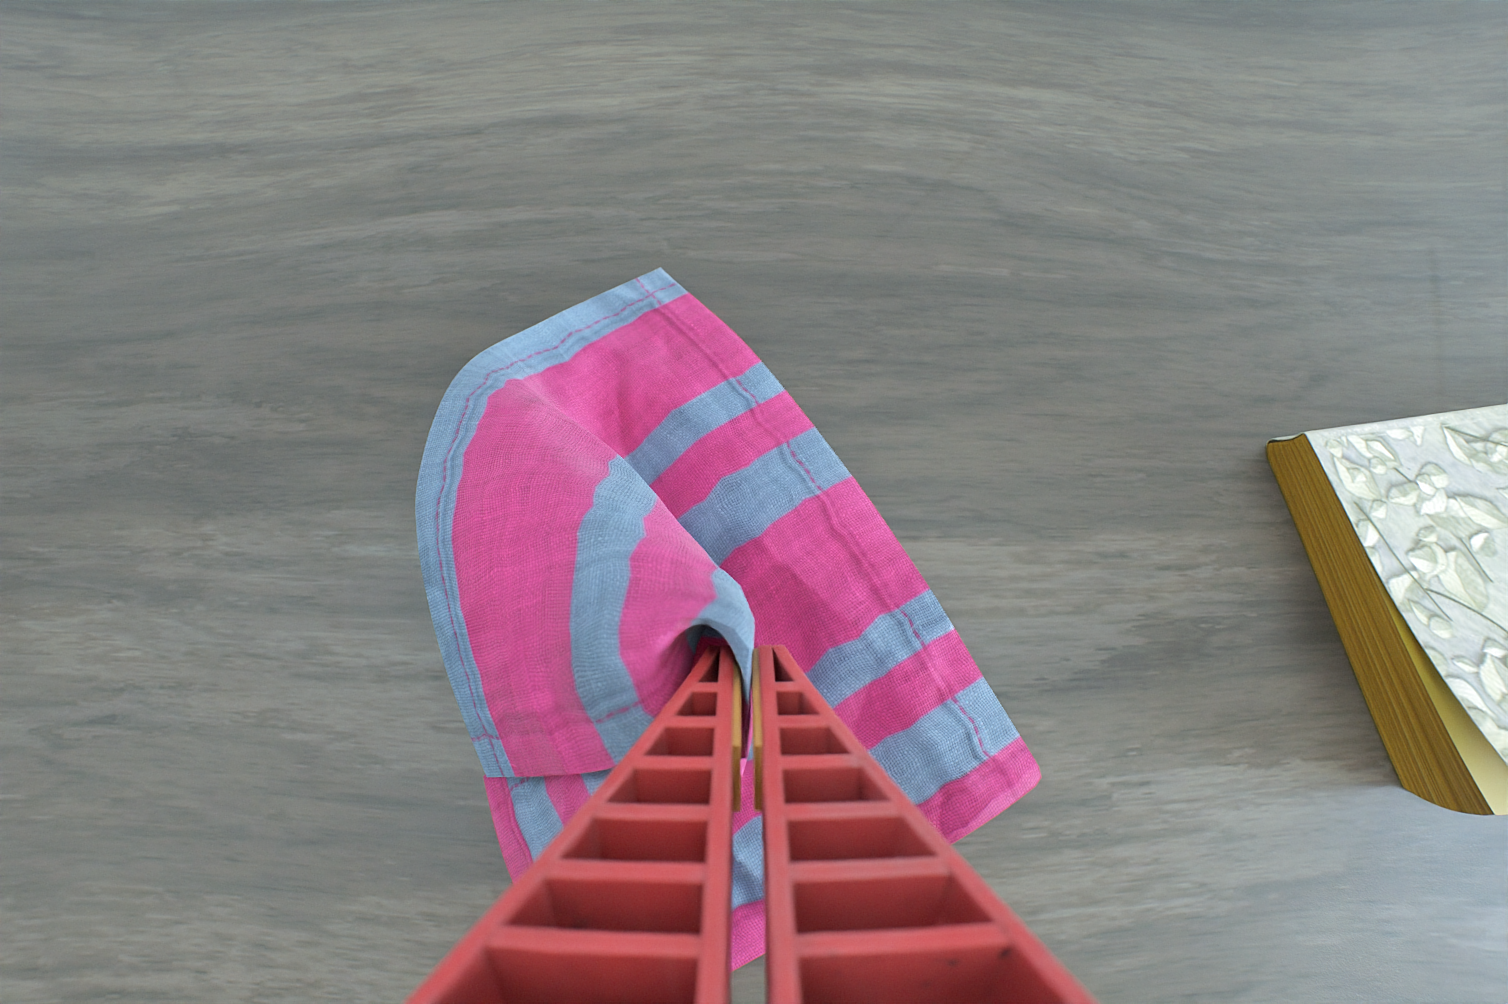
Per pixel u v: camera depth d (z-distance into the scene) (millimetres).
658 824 74
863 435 203
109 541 190
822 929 67
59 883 155
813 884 65
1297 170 252
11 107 263
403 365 212
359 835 162
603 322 205
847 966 56
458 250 228
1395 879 157
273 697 174
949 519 194
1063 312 220
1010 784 156
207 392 209
